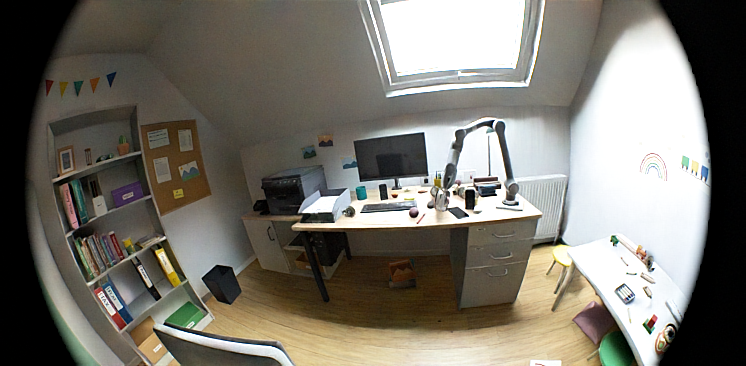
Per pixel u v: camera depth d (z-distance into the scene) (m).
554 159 1.288
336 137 1.744
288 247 1.678
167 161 1.188
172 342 0.223
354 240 2.003
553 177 1.228
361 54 1.115
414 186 1.655
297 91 1.390
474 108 1.390
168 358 0.588
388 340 1.013
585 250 0.661
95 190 0.449
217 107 1.490
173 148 1.247
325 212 1.171
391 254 1.929
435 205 0.978
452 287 1.356
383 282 1.577
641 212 0.411
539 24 0.692
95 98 0.420
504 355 0.683
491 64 1.136
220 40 0.931
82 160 0.378
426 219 1.039
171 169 1.230
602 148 0.792
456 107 1.418
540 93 1.115
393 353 0.913
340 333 1.108
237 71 1.184
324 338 1.071
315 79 1.295
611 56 0.451
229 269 1.451
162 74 1.025
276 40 1.007
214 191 1.711
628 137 0.507
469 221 0.923
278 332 1.111
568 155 1.231
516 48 0.951
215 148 1.741
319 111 1.572
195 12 0.687
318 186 1.695
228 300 1.338
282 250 1.689
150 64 0.870
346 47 1.074
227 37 0.924
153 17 0.514
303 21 0.909
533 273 1.192
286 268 1.733
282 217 1.558
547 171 1.336
